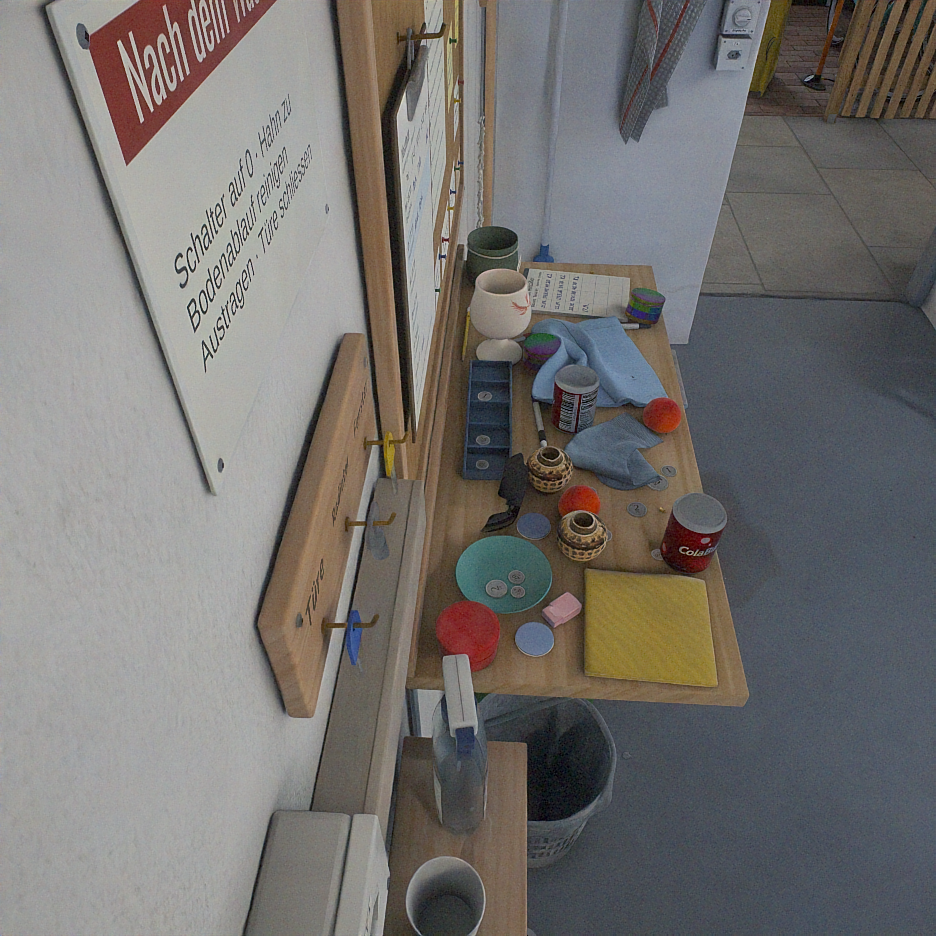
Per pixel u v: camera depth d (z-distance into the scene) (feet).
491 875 2.630
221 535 0.939
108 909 0.682
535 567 3.227
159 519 0.759
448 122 3.568
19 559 0.534
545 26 7.090
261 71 0.975
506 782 2.861
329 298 1.501
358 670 1.685
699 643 2.942
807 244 11.255
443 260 3.553
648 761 5.655
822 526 7.307
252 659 1.077
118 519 0.674
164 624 0.783
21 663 0.541
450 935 2.489
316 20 1.313
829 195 12.422
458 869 2.432
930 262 9.645
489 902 2.570
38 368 0.546
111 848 0.683
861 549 7.104
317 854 1.145
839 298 10.189
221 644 0.950
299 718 1.369
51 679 0.579
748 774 5.585
